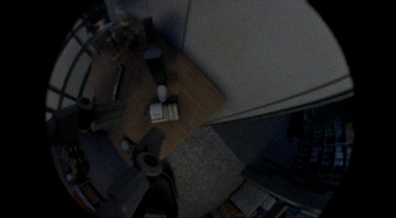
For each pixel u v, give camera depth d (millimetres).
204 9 79
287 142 1347
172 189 569
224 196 888
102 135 659
